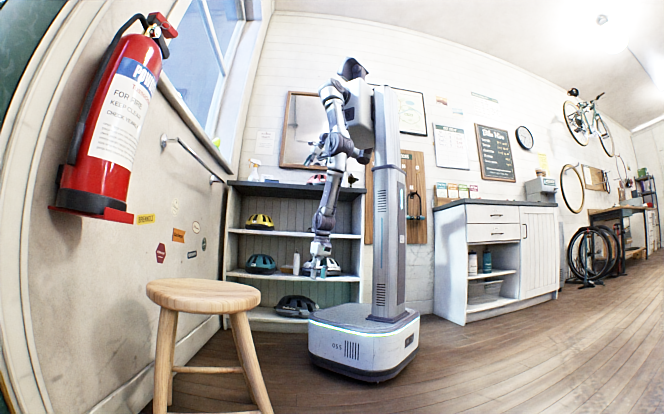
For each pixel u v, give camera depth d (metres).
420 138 2.270
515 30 2.249
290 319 1.446
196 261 1.093
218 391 0.661
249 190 1.682
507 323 1.390
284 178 1.968
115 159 0.327
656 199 2.868
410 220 2.057
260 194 1.808
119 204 0.338
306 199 1.939
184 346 0.819
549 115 2.816
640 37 1.427
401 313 1.013
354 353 0.850
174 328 0.539
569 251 2.317
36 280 0.209
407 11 2.300
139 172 0.612
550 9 1.778
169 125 0.774
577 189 2.643
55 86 0.237
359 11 2.352
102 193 0.301
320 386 0.811
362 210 1.667
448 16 2.284
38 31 0.158
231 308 0.454
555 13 1.801
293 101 2.112
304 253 1.848
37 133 0.215
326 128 2.109
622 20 1.391
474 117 2.467
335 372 0.943
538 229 1.781
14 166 0.168
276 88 2.126
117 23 0.373
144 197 0.648
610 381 0.396
